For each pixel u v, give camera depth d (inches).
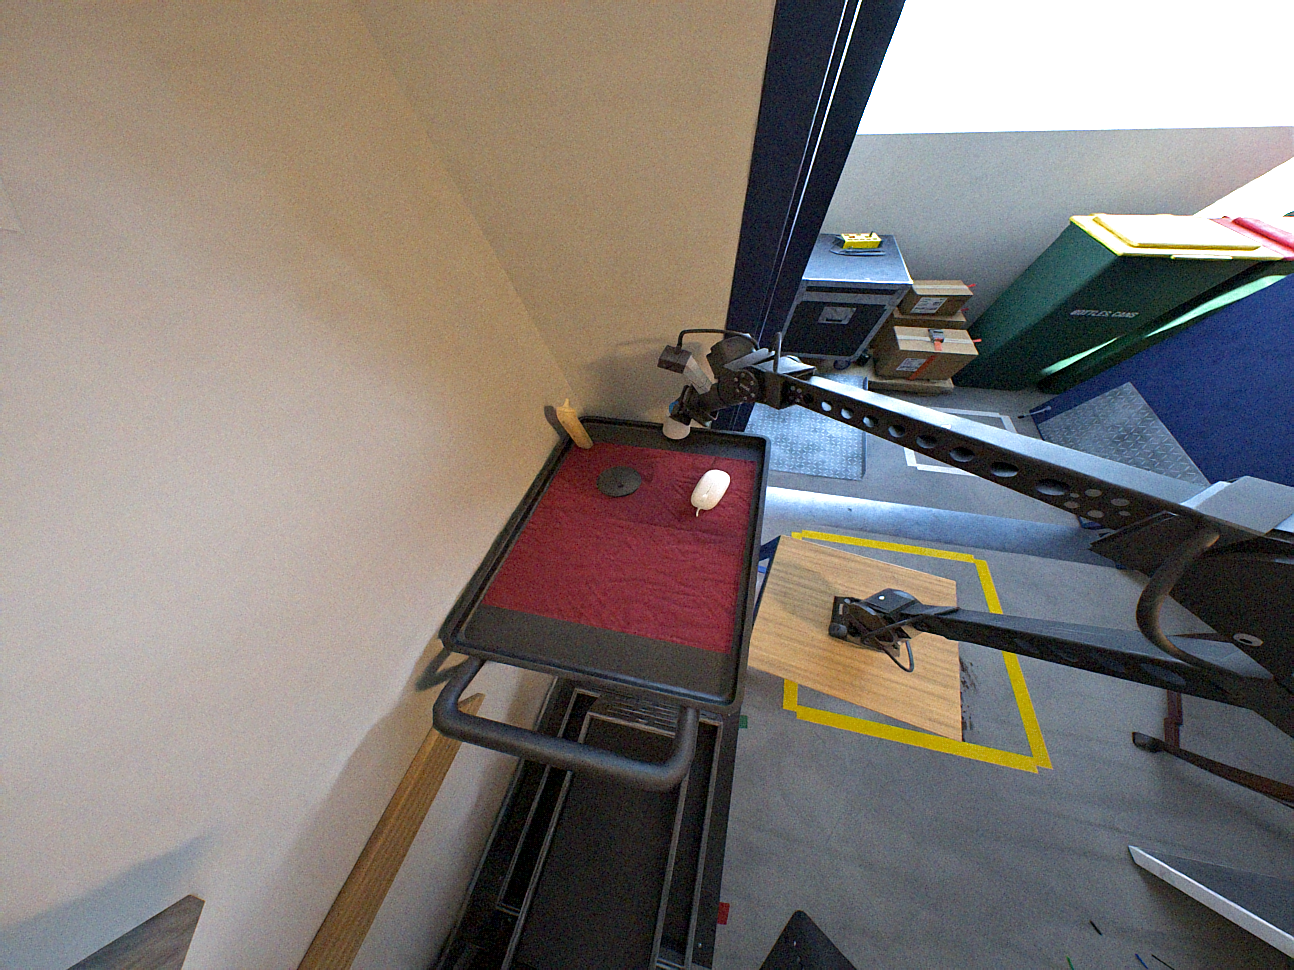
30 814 7.47
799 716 40.48
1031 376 69.20
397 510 14.67
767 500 59.28
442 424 15.96
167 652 8.93
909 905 31.48
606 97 10.51
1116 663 8.99
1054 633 9.84
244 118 8.14
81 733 7.89
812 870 33.02
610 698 35.18
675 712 34.67
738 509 23.34
